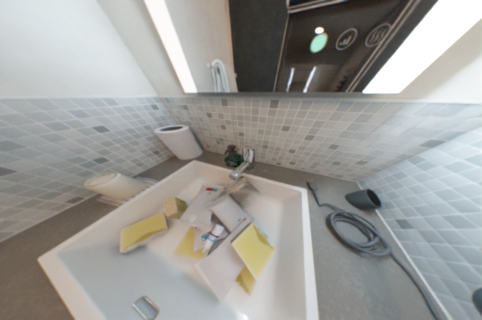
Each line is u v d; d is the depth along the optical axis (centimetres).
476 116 15.2
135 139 32.7
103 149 27.4
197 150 44.0
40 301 14.0
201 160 43.9
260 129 30.5
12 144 17.8
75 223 22.4
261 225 27.3
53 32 18.1
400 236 19.8
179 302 15.7
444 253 14.9
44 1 16.8
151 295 15.5
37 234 20.6
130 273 17.5
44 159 20.8
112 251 20.3
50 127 20.2
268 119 27.0
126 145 31.2
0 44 15.3
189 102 31.7
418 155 21.5
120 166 31.6
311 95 20.5
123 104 27.9
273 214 29.8
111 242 21.8
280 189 30.6
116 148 29.5
